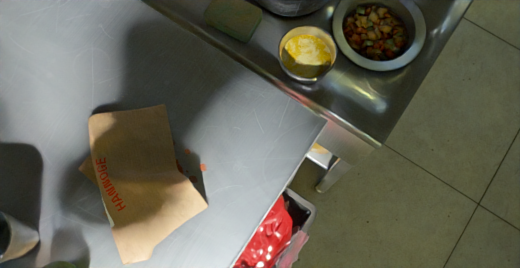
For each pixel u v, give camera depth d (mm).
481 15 1788
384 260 1554
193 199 733
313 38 876
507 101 1700
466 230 1581
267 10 910
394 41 923
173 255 733
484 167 1637
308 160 1638
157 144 763
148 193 716
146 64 815
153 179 716
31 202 752
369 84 872
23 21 834
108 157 749
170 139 772
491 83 1718
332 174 1273
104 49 821
